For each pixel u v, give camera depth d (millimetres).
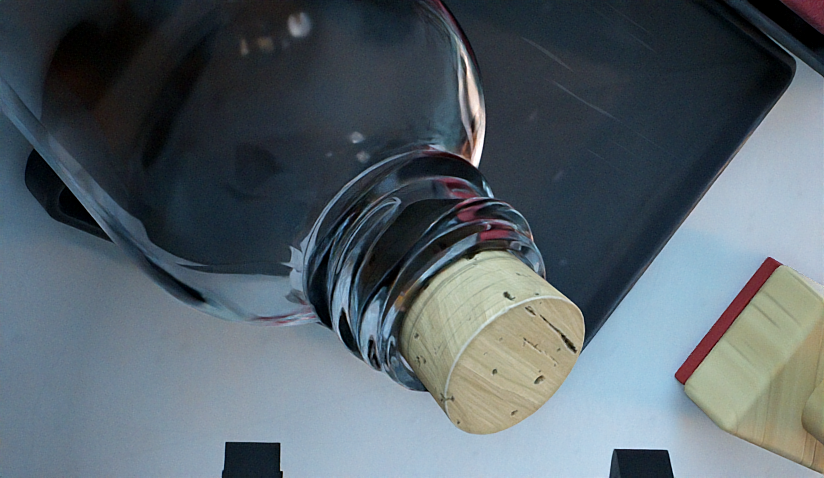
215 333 313
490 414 193
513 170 326
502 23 304
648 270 367
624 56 324
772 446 395
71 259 288
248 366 322
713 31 333
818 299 378
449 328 187
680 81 336
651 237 351
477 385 189
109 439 314
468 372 187
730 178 365
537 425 376
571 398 377
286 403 332
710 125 347
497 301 186
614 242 352
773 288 383
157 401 315
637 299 371
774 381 381
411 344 191
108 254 291
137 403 312
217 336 314
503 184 326
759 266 387
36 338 293
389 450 355
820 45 341
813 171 378
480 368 188
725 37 336
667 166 348
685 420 404
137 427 316
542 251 342
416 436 357
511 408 194
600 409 385
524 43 310
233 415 327
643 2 319
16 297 286
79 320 295
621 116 333
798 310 379
